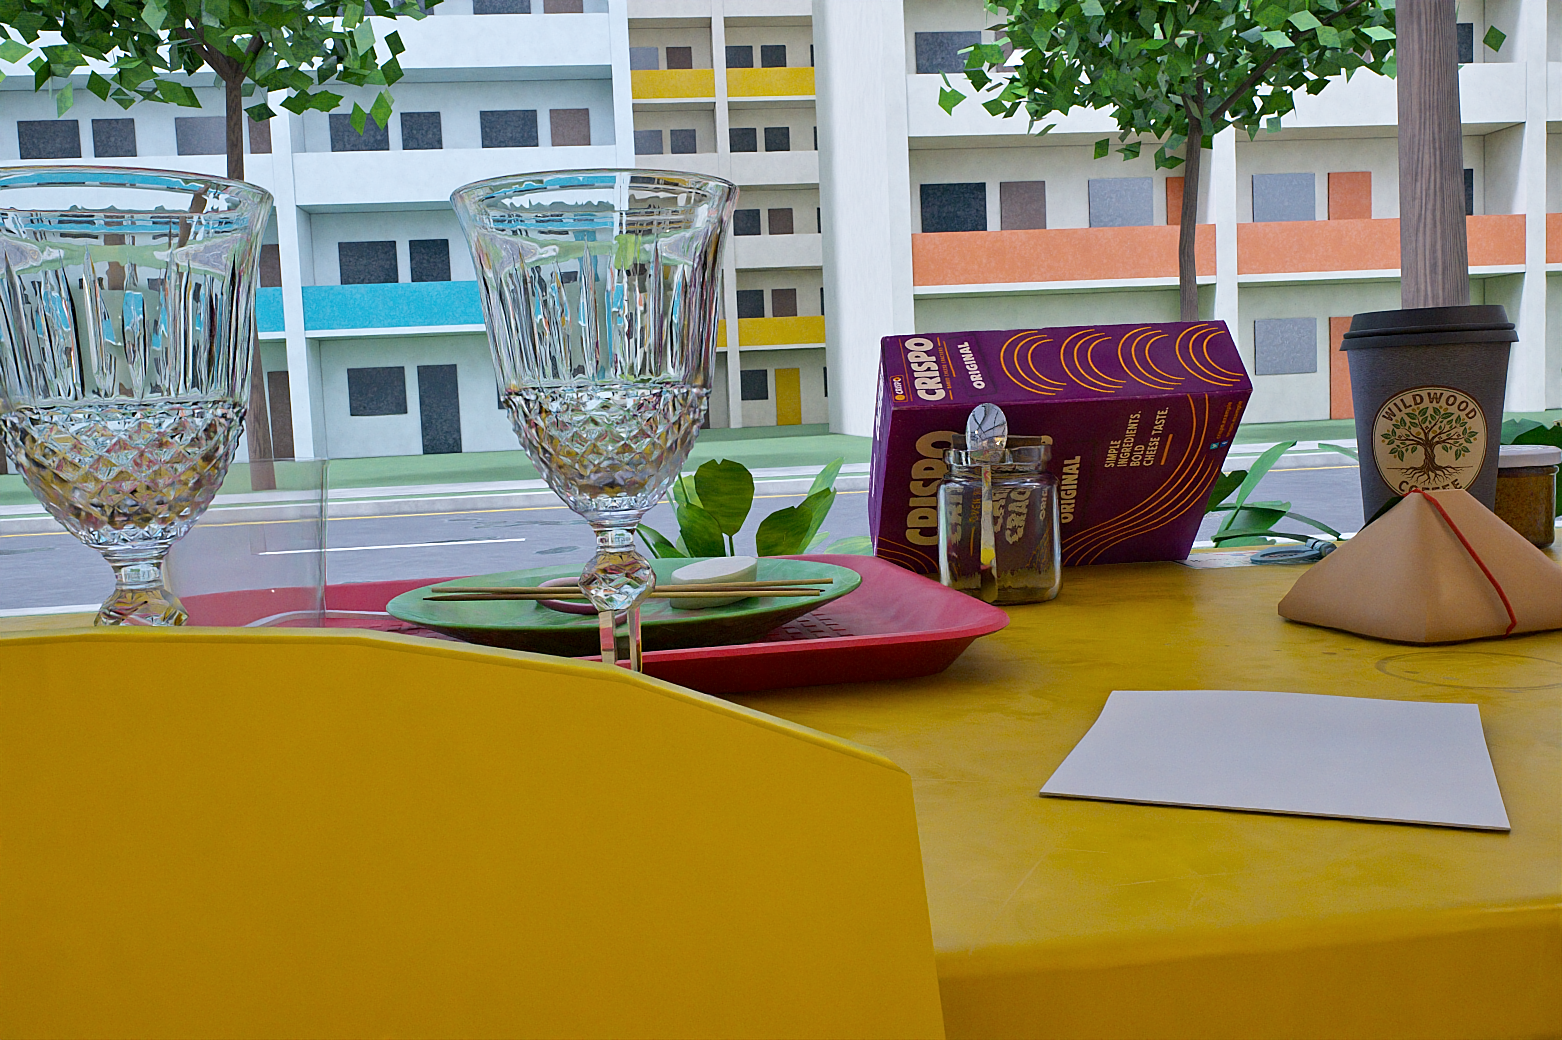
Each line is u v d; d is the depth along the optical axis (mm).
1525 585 596
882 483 818
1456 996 293
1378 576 607
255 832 241
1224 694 476
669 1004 236
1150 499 836
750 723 242
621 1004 237
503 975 239
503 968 239
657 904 239
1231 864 327
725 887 238
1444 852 328
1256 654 576
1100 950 285
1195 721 459
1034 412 772
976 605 594
